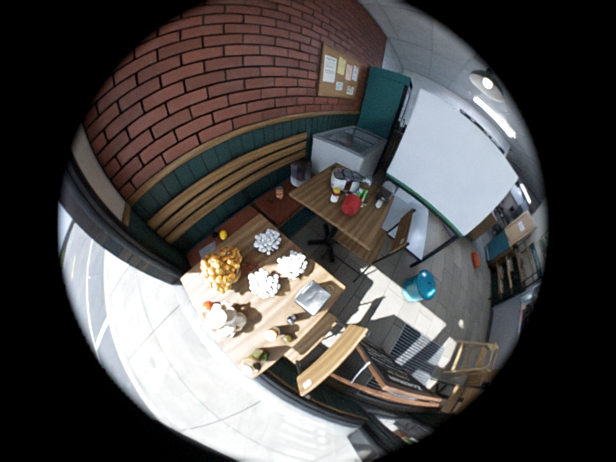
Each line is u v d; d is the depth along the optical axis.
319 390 0.533
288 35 0.311
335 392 0.569
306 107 0.979
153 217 0.521
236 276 0.482
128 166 0.265
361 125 1.784
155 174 0.439
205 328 0.332
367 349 0.606
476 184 0.410
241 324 0.400
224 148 0.733
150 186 0.440
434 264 1.364
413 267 1.353
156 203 0.525
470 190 0.473
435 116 0.414
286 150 1.150
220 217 1.061
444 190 0.662
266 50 0.365
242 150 0.853
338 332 0.986
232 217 1.084
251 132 0.806
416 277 1.063
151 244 0.470
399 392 0.154
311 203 0.828
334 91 1.009
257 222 0.729
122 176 0.252
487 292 0.856
